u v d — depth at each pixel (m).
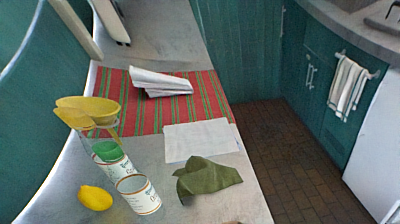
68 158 0.694
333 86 1.707
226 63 2.670
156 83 0.960
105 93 0.976
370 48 1.413
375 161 1.502
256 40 2.609
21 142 0.618
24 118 0.658
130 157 0.707
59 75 0.864
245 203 0.572
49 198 0.587
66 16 1.081
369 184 1.609
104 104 0.656
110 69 1.120
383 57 1.333
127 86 1.036
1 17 0.797
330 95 1.770
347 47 1.622
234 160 0.694
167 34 1.500
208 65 1.244
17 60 0.751
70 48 1.020
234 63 2.690
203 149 0.731
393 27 1.394
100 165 0.512
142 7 1.701
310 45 2.076
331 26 1.742
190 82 1.096
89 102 0.651
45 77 0.800
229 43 2.555
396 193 1.387
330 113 1.938
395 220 1.520
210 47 2.538
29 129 0.652
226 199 0.583
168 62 1.248
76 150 0.721
